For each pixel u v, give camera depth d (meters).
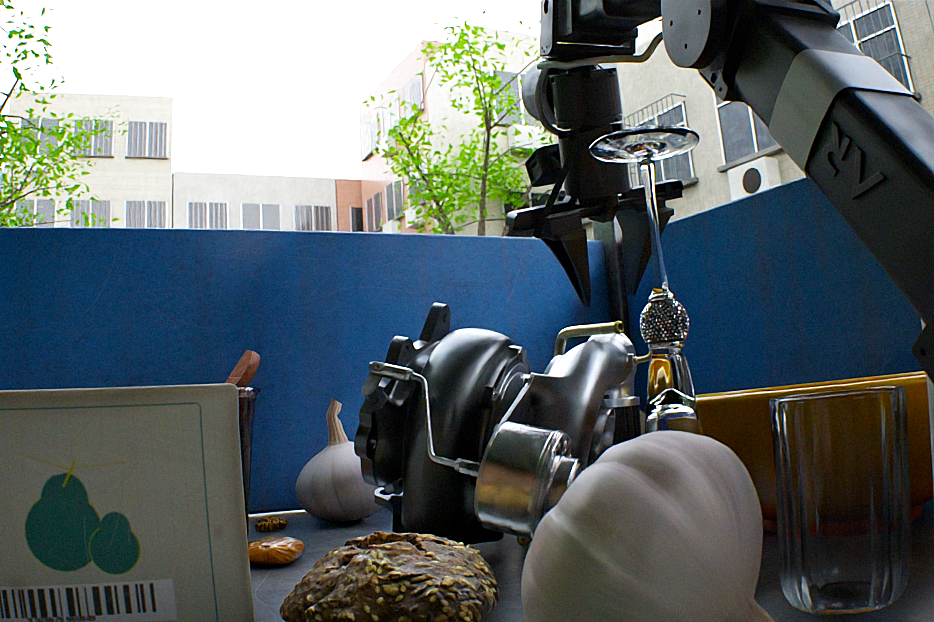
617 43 0.657
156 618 0.361
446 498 0.569
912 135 0.301
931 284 0.278
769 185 11.428
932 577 0.353
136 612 0.357
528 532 0.485
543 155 0.738
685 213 13.579
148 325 0.827
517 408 0.538
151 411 0.374
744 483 0.267
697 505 0.248
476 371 0.582
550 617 0.252
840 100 0.324
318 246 0.927
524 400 0.551
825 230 0.792
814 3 0.397
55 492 0.349
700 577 0.243
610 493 0.252
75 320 0.791
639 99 14.584
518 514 0.481
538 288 1.055
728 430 0.495
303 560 0.588
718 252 0.936
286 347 0.893
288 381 0.889
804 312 0.820
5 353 0.752
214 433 0.386
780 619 0.335
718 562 0.247
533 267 1.056
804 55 0.347
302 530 0.745
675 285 1.005
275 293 0.896
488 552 0.581
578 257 0.678
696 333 0.971
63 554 0.346
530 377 0.562
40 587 0.339
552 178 0.763
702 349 0.962
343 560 0.409
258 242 0.895
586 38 0.649
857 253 0.756
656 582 0.240
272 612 0.427
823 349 0.797
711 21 0.394
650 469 0.256
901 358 0.709
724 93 0.412
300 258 0.915
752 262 0.887
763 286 0.872
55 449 0.353
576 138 0.662
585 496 0.257
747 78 0.393
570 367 0.574
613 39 0.653
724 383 0.928
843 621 0.315
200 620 0.370
